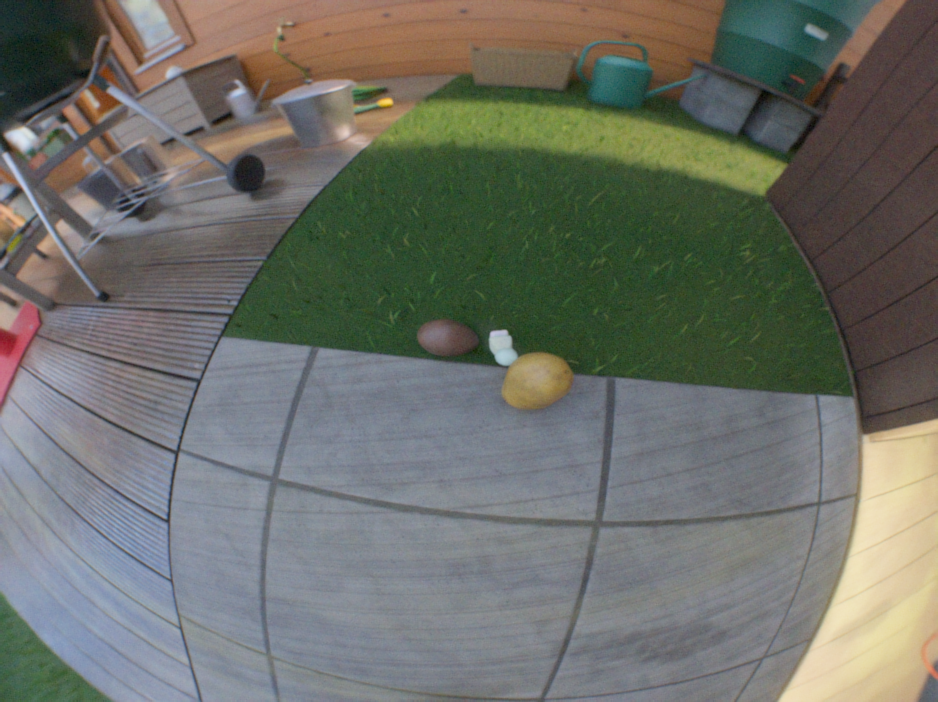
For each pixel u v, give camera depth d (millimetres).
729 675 170
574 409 407
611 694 189
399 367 430
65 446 322
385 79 1228
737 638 221
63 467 300
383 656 237
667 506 347
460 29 868
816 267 525
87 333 450
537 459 378
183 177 749
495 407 408
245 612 248
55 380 388
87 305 497
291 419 395
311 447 378
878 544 252
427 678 218
